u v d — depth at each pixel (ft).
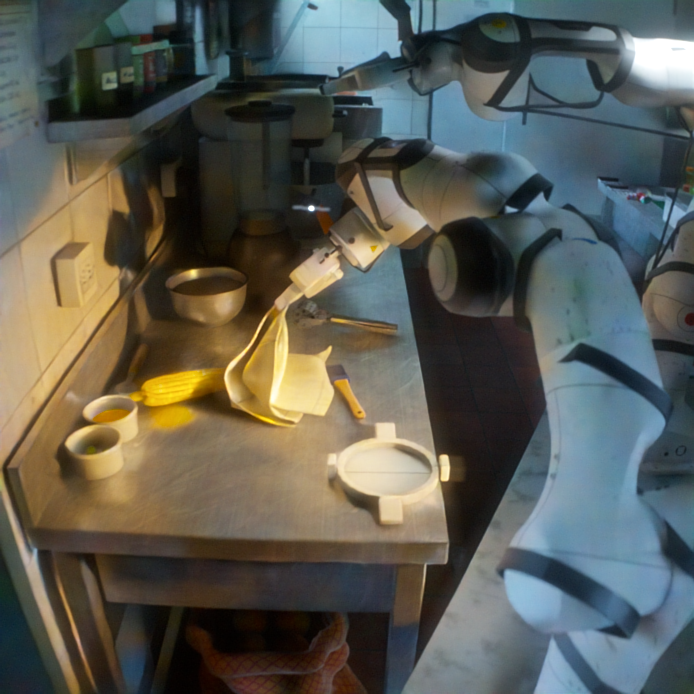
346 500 3.273
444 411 9.626
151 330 4.799
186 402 3.990
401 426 3.815
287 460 3.533
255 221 4.963
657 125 12.443
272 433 3.737
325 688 4.511
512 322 12.176
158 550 3.080
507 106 3.234
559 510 1.946
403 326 4.899
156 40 3.948
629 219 8.847
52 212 3.323
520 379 10.423
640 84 3.106
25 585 3.098
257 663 4.192
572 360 2.018
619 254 2.430
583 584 1.824
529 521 2.016
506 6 11.648
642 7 11.258
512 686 2.947
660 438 4.251
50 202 3.287
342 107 7.821
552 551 1.868
